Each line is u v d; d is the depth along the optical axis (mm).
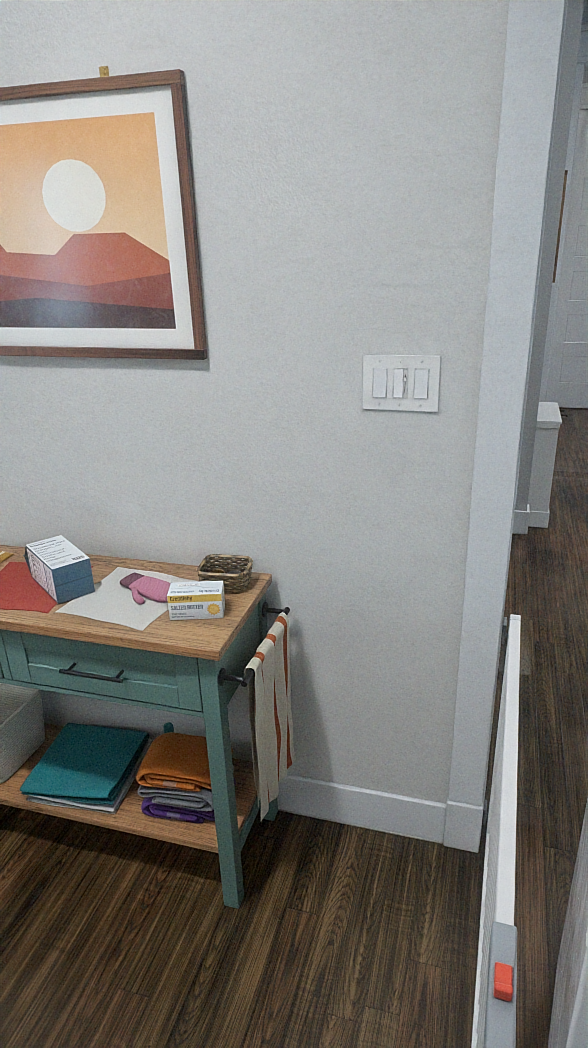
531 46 1212
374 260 1445
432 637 1769
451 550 1658
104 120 1474
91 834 2087
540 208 1306
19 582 1799
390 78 1307
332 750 2014
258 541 1800
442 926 1780
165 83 1401
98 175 1524
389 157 1361
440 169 1344
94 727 2153
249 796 1953
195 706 1594
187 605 1587
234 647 1656
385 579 1740
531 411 3695
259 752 1660
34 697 2091
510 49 1222
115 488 1859
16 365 1792
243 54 1360
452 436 1547
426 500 1625
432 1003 1605
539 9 1189
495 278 1376
